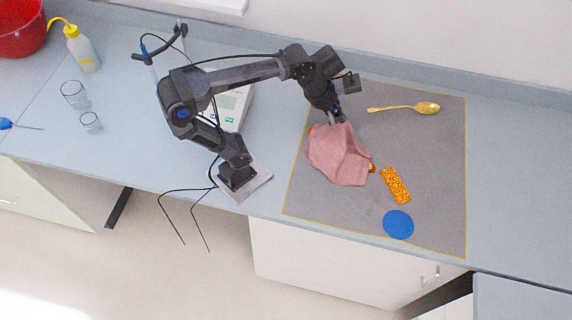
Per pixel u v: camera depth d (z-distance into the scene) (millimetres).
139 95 1265
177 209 2029
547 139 1218
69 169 1123
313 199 1087
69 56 1346
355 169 1121
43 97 1250
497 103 1288
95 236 1942
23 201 1637
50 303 1773
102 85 1282
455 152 1182
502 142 1207
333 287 1593
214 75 747
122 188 1962
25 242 1917
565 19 1032
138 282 1832
